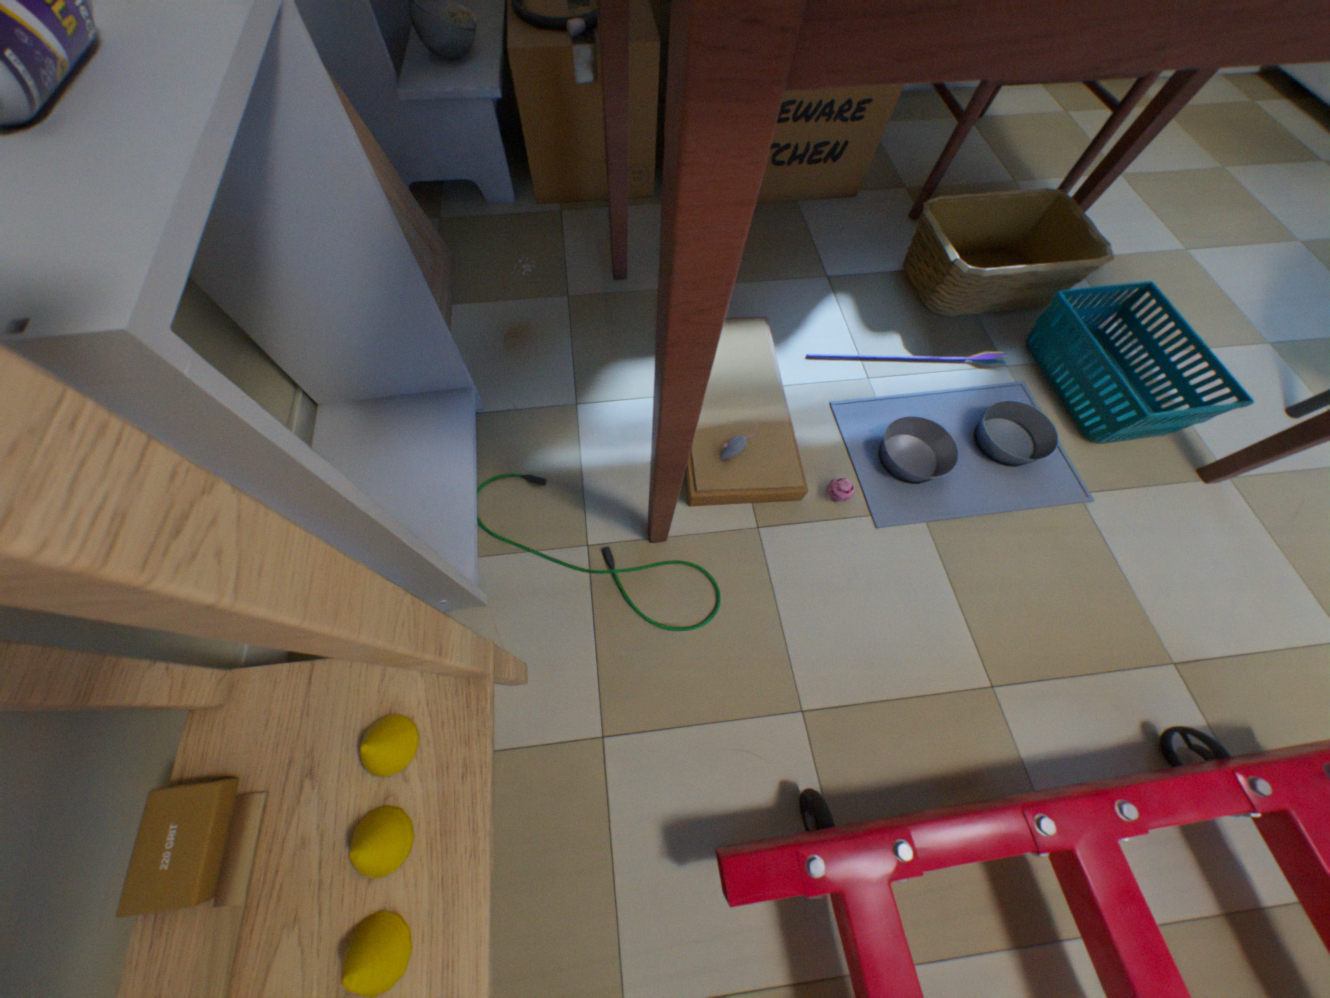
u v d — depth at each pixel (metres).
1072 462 0.889
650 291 1.064
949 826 0.537
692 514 0.836
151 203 0.254
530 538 0.815
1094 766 0.678
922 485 0.863
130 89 0.300
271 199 0.532
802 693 0.716
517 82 0.957
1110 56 0.233
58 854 0.427
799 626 0.757
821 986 0.576
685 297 0.326
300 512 0.397
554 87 0.972
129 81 0.304
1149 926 0.500
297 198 0.535
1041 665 0.736
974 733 0.694
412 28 1.046
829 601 0.774
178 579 0.155
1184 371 0.885
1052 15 0.215
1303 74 1.375
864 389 0.955
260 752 0.481
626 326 1.020
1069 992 0.576
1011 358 0.994
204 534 0.166
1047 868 0.628
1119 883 0.515
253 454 0.316
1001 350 1.003
